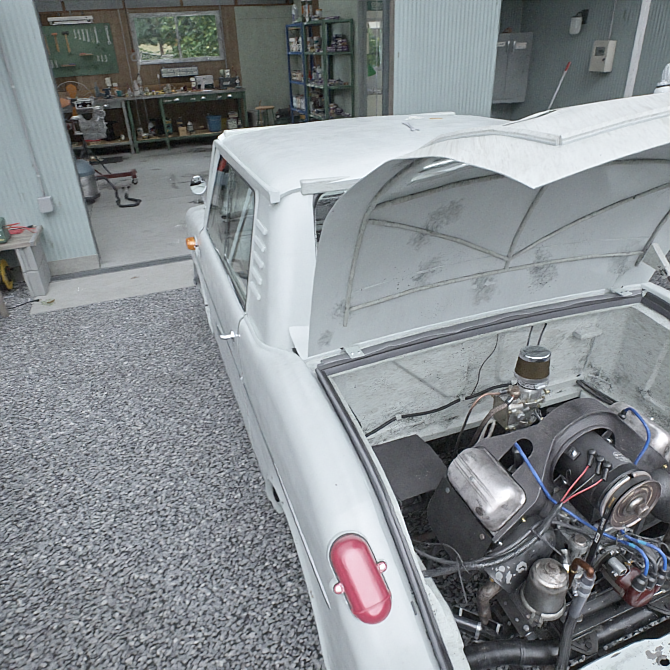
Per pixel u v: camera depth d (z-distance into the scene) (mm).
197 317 3397
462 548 1181
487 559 1054
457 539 1200
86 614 1630
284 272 1311
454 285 1291
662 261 1374
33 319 3447
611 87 5312
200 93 8538
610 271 1459
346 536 890
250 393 1546
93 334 3235
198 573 1753
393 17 4119
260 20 8916
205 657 1502
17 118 3541
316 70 8264
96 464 2223
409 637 877
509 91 6368
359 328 1246
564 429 1122
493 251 1271
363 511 934
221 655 1507
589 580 999
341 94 7780
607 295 1493
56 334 3246
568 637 1067
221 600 1664
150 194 6217
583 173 1137
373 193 882
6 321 3429
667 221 1365
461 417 1591
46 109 3578
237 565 1773
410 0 4080
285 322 1329
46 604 1659
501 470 1165
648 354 1507
